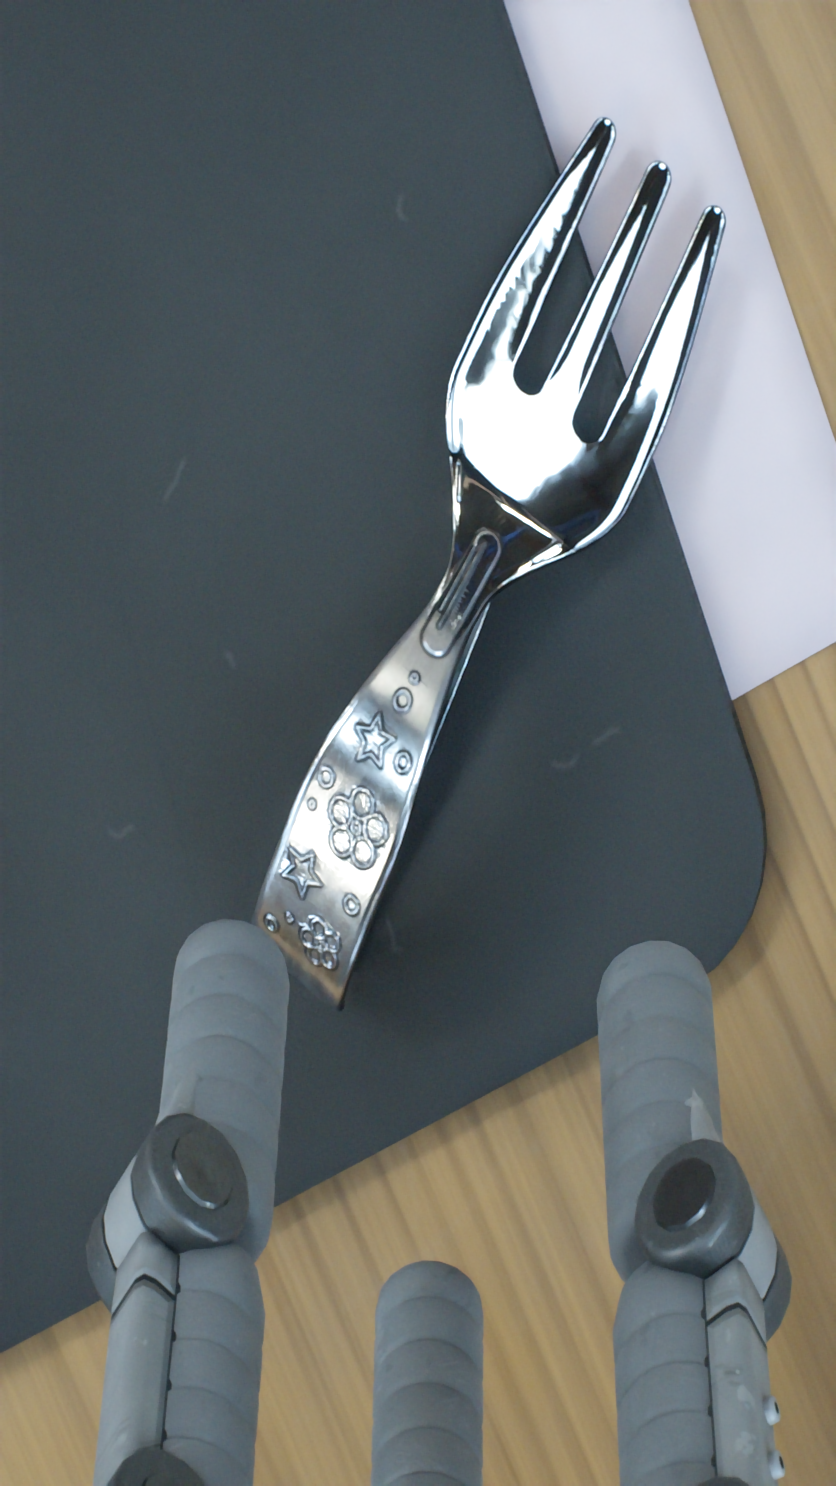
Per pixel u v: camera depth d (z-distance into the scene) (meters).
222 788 0.526
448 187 0.509
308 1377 0.537
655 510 0.506
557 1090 0.523
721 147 0.503
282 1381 0.538
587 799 0.513
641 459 0.502
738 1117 0.517
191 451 0.522
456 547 0.503
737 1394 0.407
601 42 0.506
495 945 0.519
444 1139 0.528
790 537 0.507
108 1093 0.535
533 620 0.512
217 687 0.525
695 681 0.508
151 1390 0.404
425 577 0.515
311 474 0.518
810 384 0.504
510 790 0.516
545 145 0.505
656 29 0.504
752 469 0.507
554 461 0.505
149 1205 0.418
